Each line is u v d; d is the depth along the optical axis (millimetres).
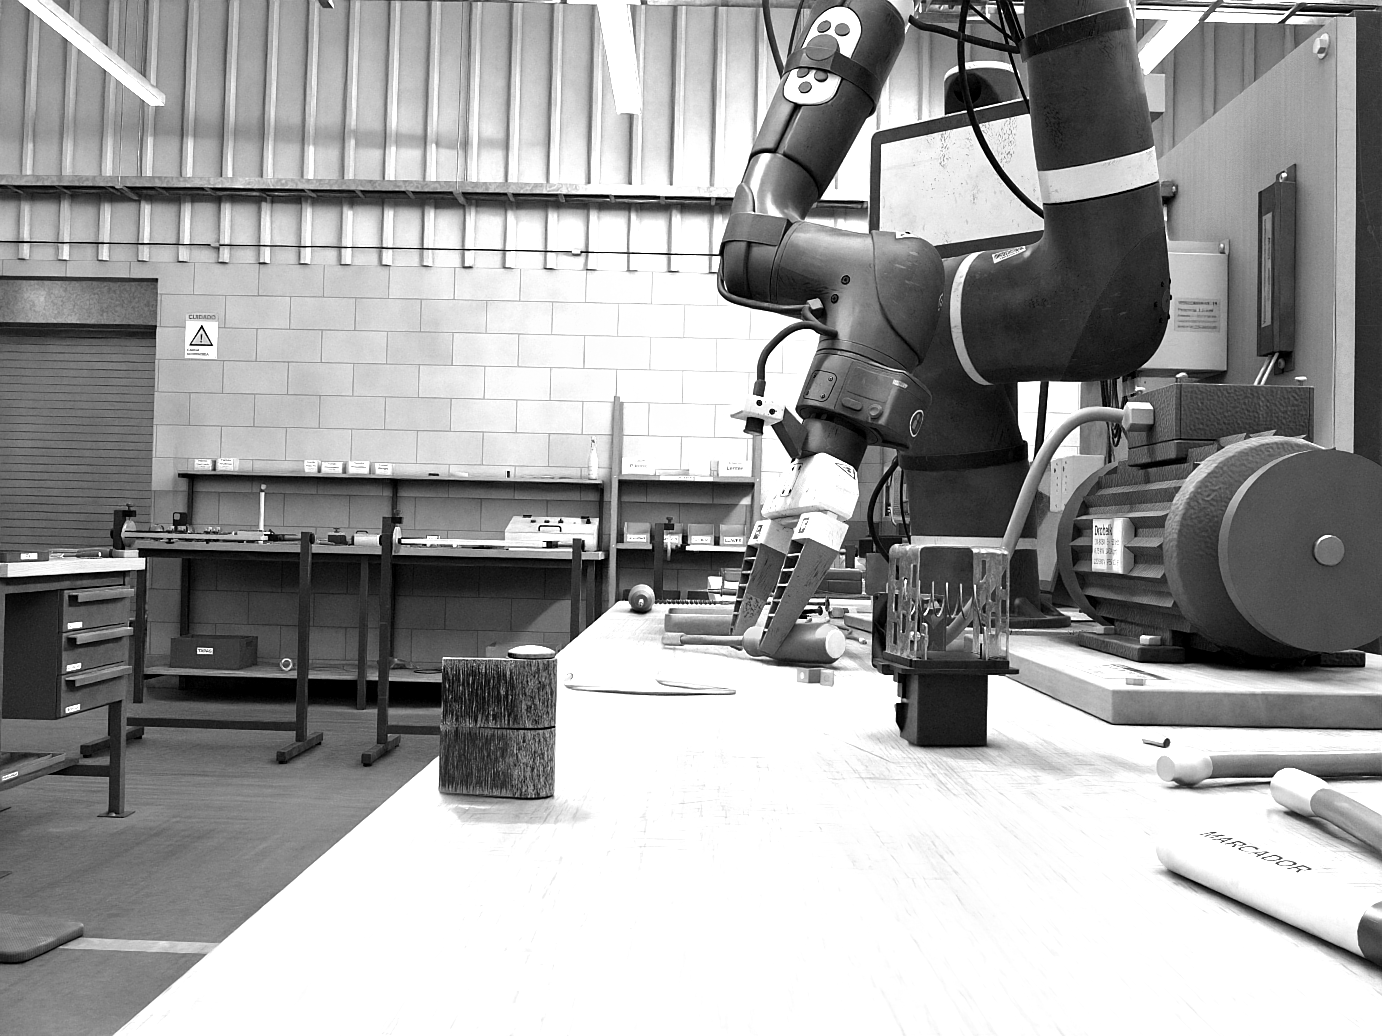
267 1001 268
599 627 1382
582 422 7763
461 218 7786
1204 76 7774
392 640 7683
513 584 7750
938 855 410
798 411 1094
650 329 7770
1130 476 973
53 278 7865
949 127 1410
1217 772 533
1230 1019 270
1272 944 323
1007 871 392
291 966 290
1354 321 1151
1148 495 900
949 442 1352
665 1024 262
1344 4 4607
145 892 3440
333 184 7491
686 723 688
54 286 12867
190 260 7789
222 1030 252
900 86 7787
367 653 7747
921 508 1381
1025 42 1148
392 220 7783
